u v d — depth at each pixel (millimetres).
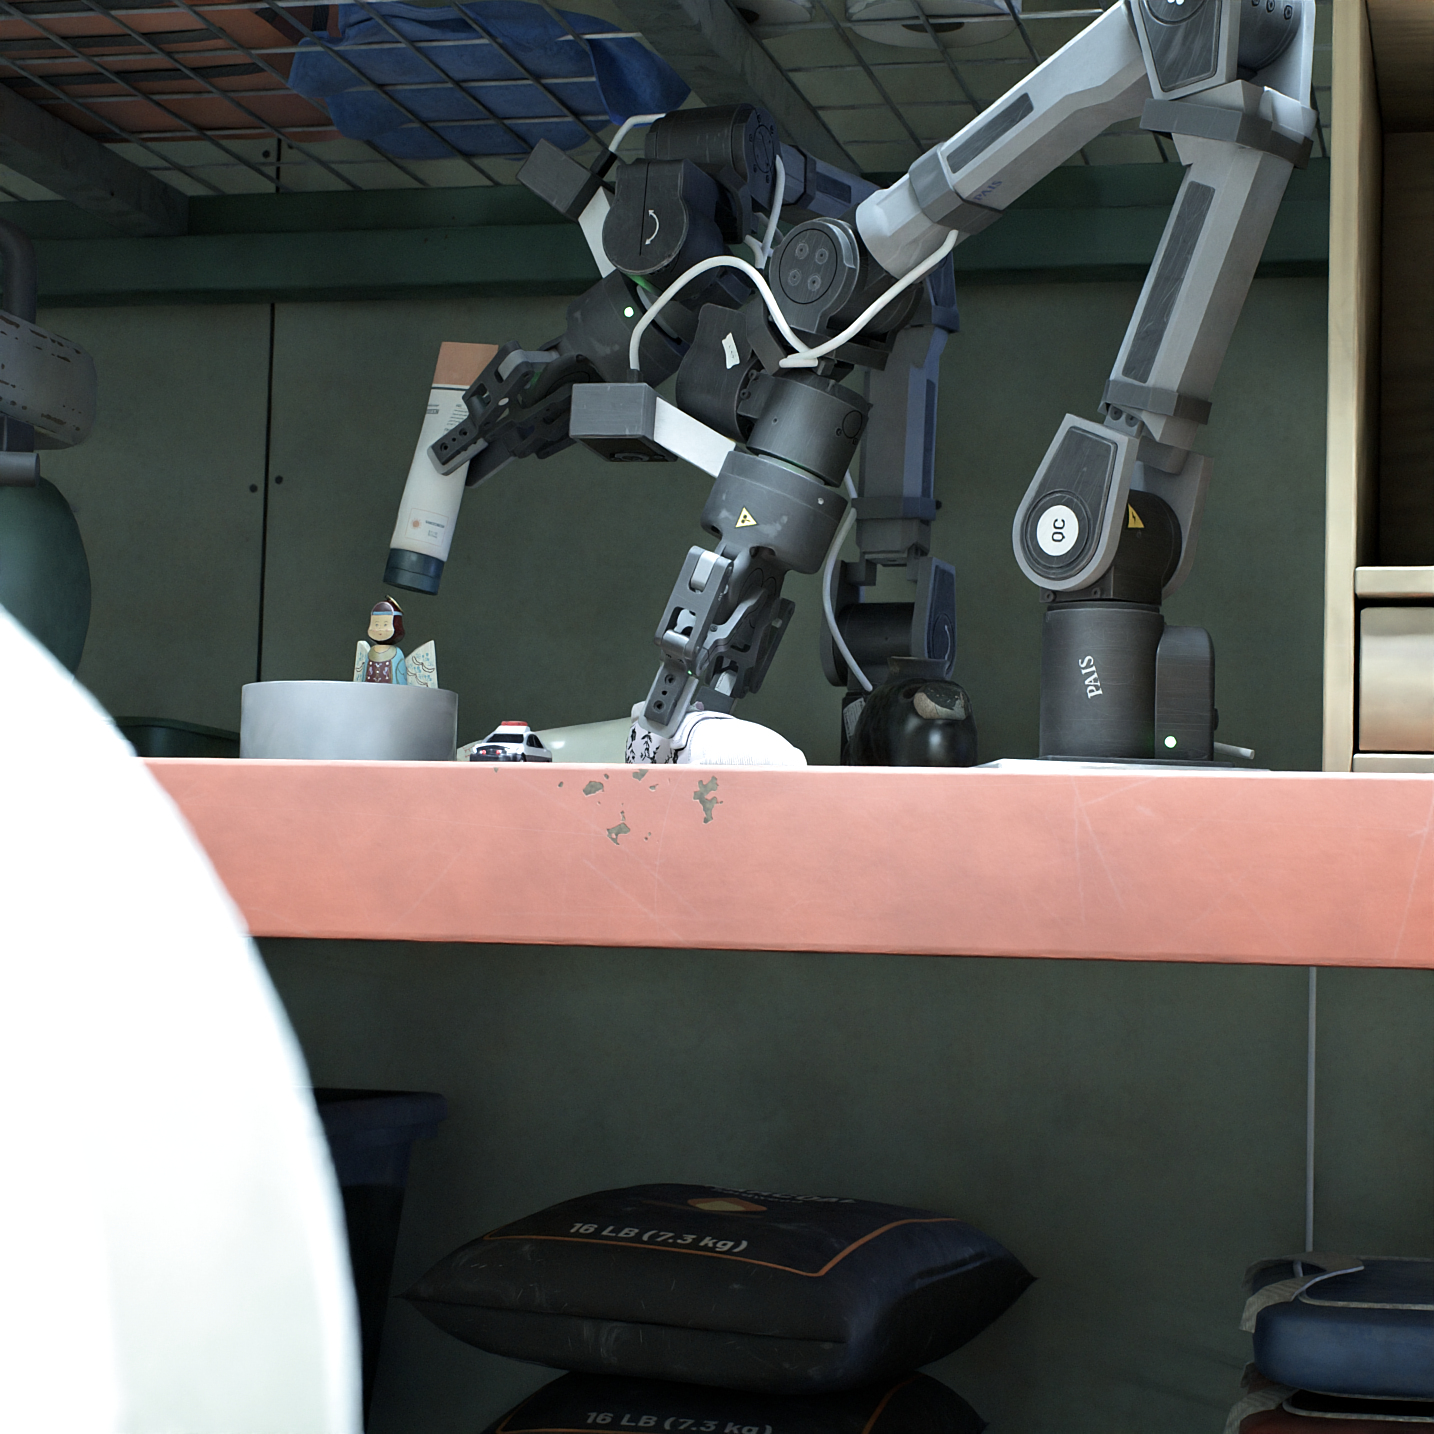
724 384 1813
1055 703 1638
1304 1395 2129
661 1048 2688
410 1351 2720
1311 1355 2005
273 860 1593
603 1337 2064
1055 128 1686
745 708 2694
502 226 2660
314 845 1588
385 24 2235
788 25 2230
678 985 2688
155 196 2685
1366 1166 2539
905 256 1749
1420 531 1808
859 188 2140
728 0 2161
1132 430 1631
